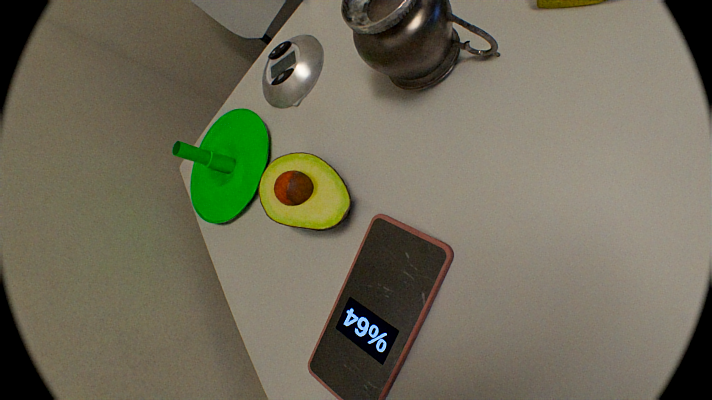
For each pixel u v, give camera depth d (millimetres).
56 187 318
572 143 205
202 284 385
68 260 275
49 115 376
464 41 263
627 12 197
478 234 227
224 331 357
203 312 356
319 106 338
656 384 149
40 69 414
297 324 295
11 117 316
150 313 305
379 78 303
